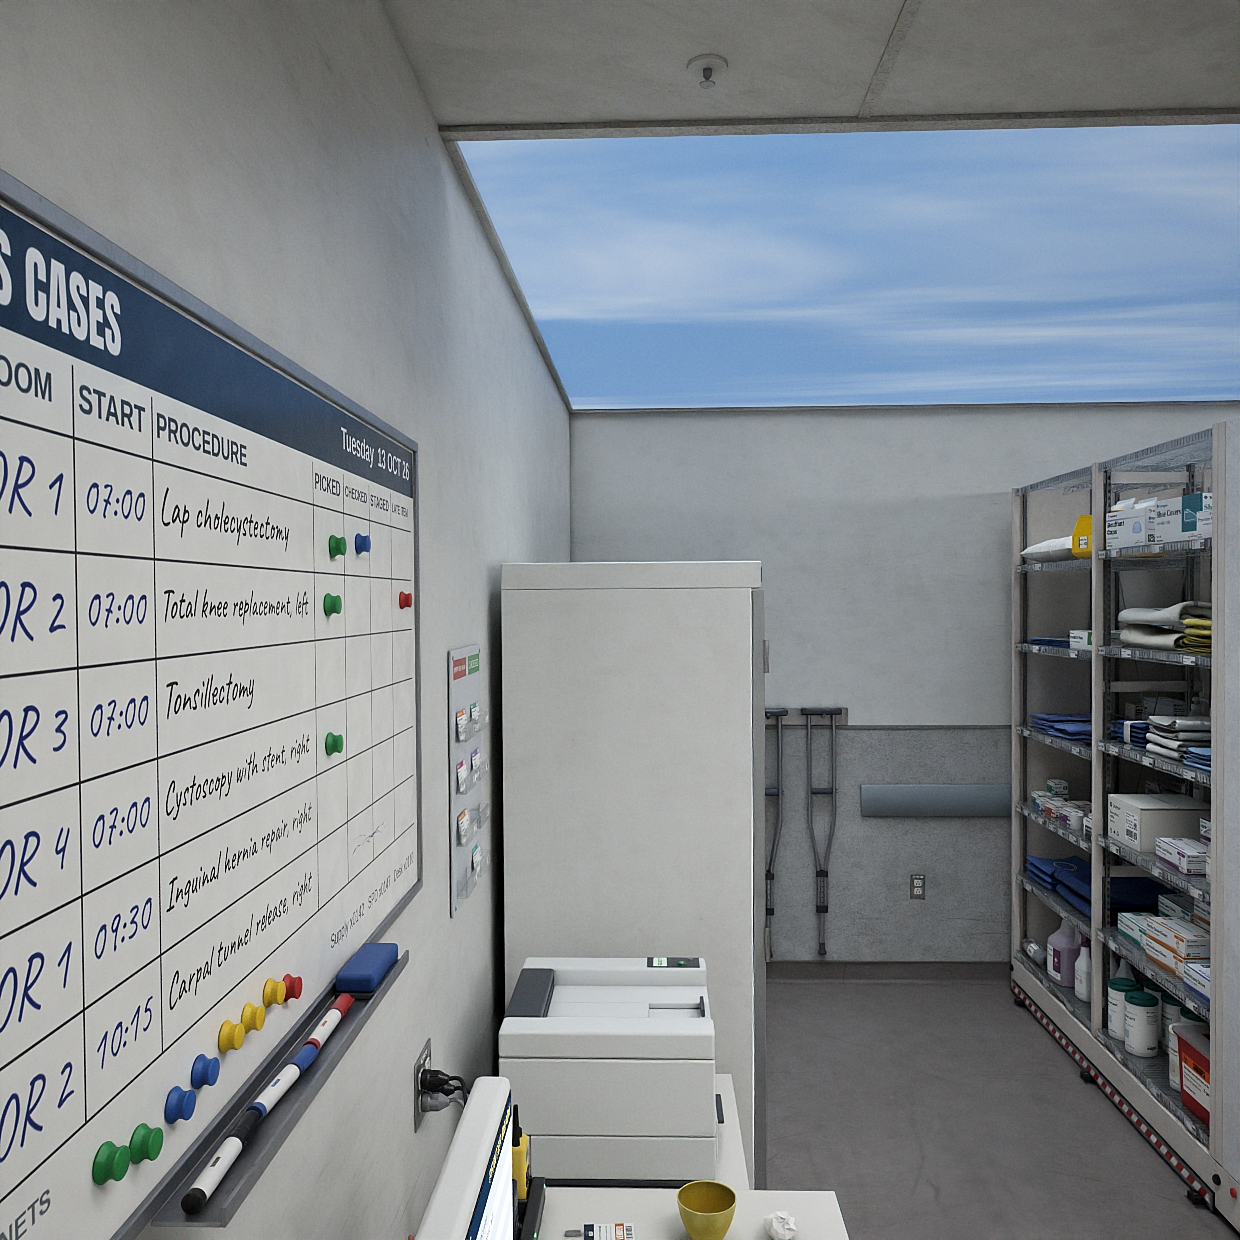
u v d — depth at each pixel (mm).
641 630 2550
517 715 2565
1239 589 2975
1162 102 1949
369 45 1536
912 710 5024
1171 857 3473
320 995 1236
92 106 777
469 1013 2293
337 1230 1348
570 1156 2041
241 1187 841
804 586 5030
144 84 856
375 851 1486
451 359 2138
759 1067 2565
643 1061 2033
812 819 5051
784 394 4703
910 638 5017
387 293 1630
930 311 3362
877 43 1735
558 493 4457
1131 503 4030
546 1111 2041
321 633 1254
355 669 1394
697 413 5030
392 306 1660
